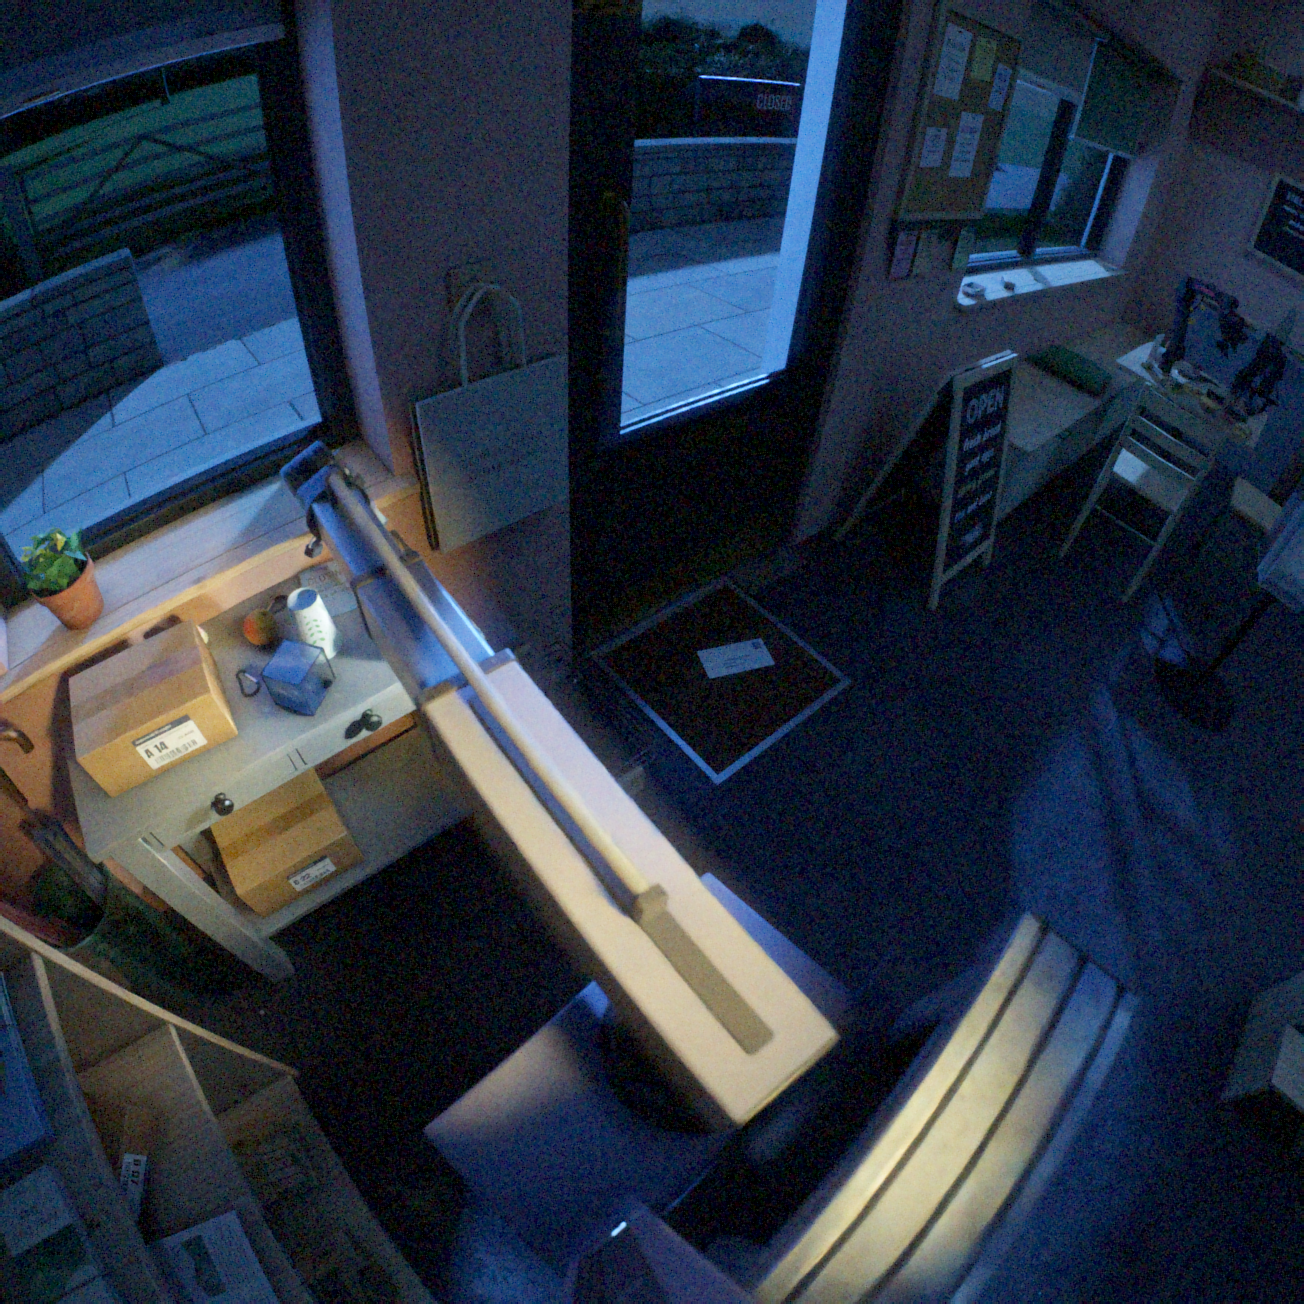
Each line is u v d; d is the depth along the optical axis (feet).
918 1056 1.239
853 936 5.190
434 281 3.395
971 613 7.717
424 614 1.933
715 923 1.491
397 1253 3.298
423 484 4.097
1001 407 6.883
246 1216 2.200
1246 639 7.841
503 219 3.392
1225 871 5.494
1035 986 1.204
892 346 6.883
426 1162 3.903
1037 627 7.644
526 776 1.704
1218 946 4.968
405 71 2.485
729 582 7.768
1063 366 9.173
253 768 3.143
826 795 6.053
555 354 4.104
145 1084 2.506
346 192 2.780
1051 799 6.075
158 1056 2.612
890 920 5.282
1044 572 8.347
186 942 4.399
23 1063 1.582
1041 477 9.031
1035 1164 0.973
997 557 8.461
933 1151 1.000
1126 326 12.111
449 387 3.766
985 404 6.594
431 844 5.540
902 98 4.474
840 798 6.037
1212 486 10.693
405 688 2.145
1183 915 5.210
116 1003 2.394
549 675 6.595
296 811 4.437
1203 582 8.600
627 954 1.435
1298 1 5.397
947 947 5.119
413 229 3.109
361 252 3.015
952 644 7.365
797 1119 1.589
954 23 4.080
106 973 3.592
